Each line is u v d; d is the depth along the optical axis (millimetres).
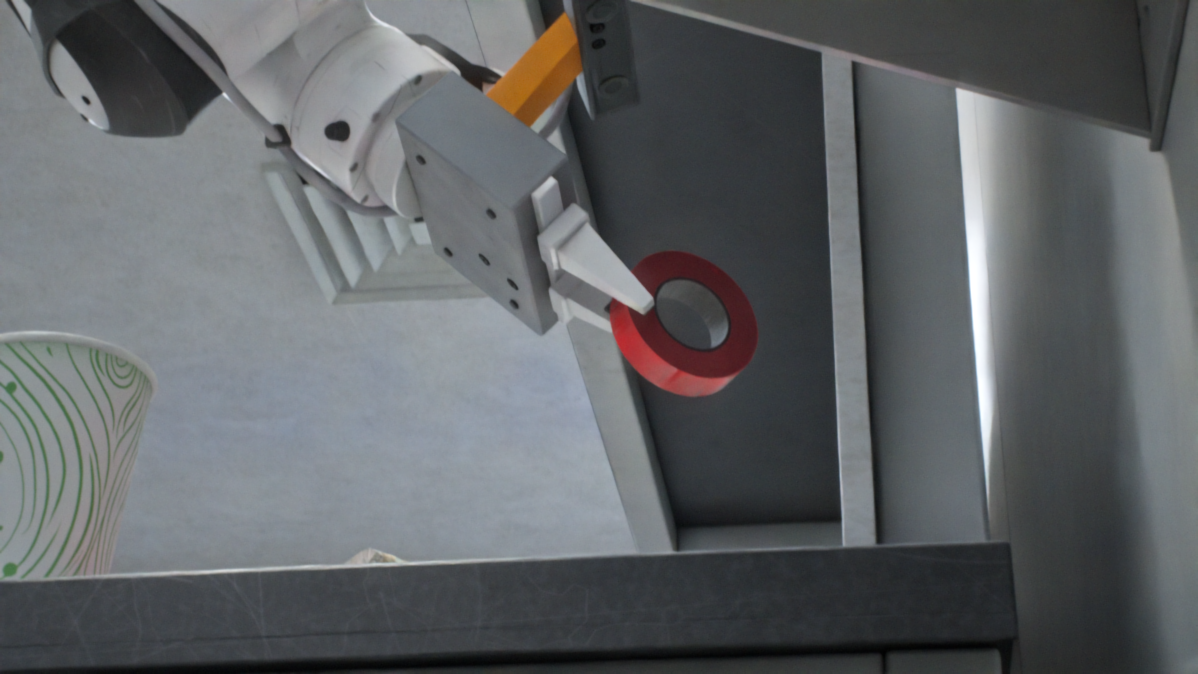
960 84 722
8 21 4575
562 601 779
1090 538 1012
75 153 5031
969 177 1917
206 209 5249
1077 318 1017
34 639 799
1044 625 1324
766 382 2016
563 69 1213
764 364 1983
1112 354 882
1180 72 665
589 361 1891
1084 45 721
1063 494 1141
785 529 2312
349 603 789
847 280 832
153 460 6572
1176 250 690
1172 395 716
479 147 1119
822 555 774
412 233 5308
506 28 1452
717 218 1751
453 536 7092
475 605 782
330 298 5612
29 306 5701
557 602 779
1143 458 801
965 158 1970
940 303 845
